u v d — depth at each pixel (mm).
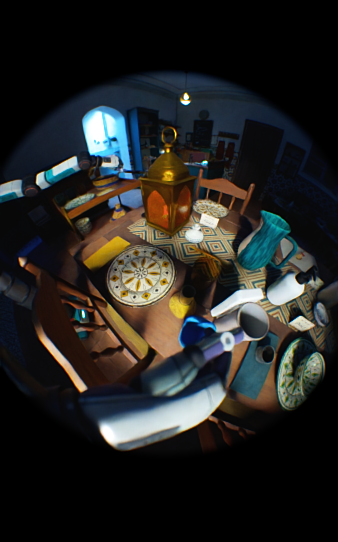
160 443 309
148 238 477
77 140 1183
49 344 120
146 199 410
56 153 1065
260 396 145
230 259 407
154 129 1956
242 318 226
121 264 378
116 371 680
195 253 425
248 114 1229
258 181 2373
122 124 1572
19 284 356
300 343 190
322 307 235
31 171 905
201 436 100
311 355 130
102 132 1976
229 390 173
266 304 296
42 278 224
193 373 60
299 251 448
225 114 1535
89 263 390
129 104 1228
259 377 174
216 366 73
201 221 541
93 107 879
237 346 236
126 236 491
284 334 233
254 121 1290
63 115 654
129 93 995
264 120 1123
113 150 2318
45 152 904
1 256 1021
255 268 324
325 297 236
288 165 1605
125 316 290
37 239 1725
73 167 360
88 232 908
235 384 175
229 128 1796
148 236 485
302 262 400
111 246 443
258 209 2351
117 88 769
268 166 1927
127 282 344
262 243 267
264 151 1727
